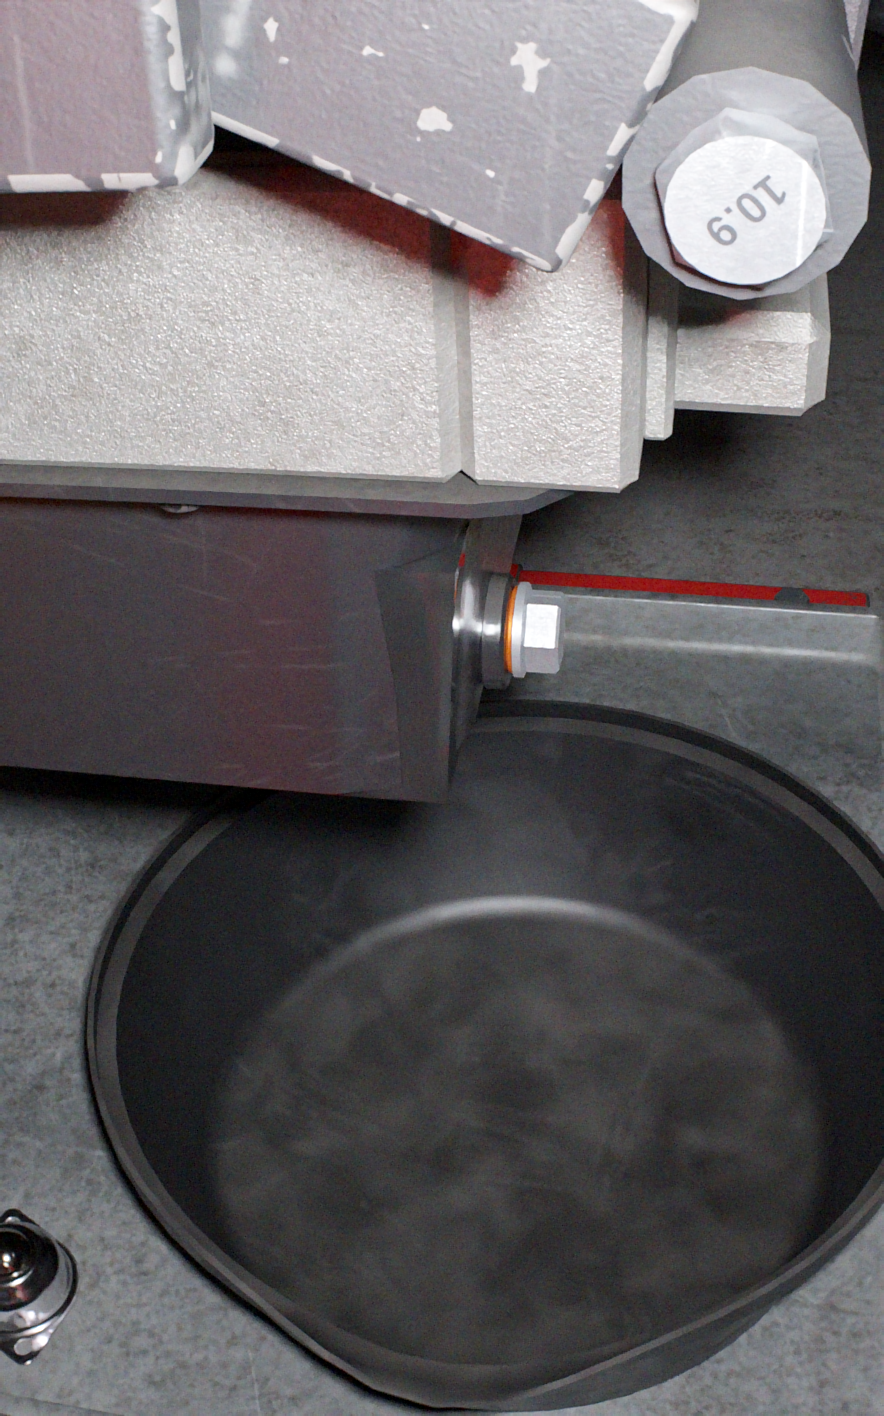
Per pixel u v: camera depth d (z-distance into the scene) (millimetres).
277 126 170
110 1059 643
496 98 165
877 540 1366
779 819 743
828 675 967
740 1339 644
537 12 158
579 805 799
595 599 981
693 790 771
